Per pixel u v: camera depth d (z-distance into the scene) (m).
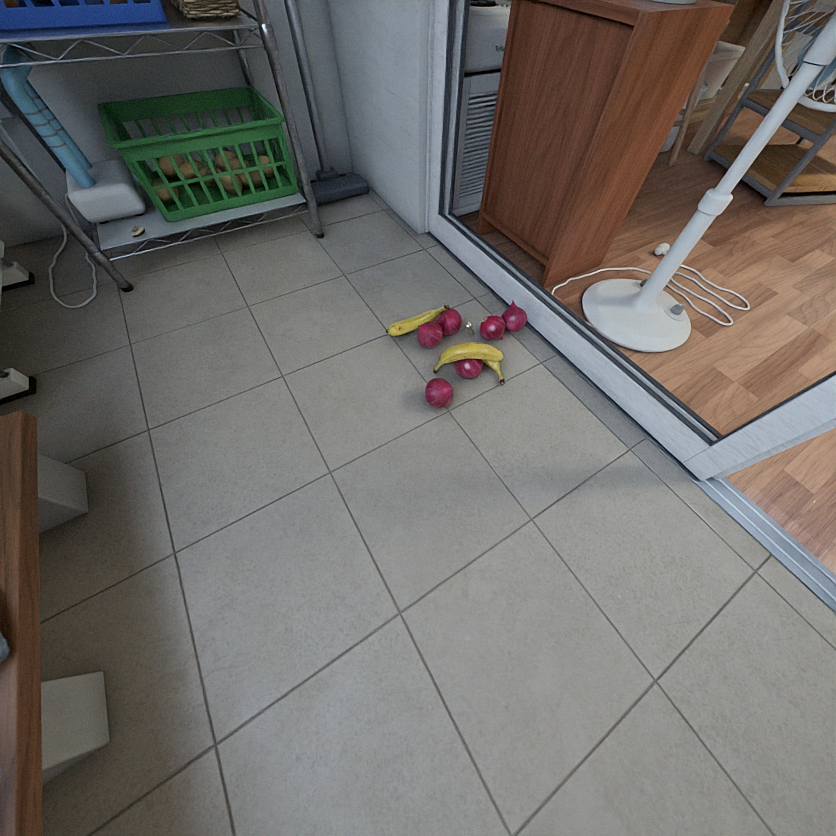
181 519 0.618
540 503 0.663
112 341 0.845
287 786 0.441
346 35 1.010
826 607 0.583
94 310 0.901
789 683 0.523
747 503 0.676
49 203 0.744
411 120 0.925
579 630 0.549
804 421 0.504
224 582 0.566
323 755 0.458
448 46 0.762
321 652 0.519
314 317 0.922
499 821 0.432
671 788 0.455
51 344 0.831
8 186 0.950
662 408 0.699
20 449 0.512
